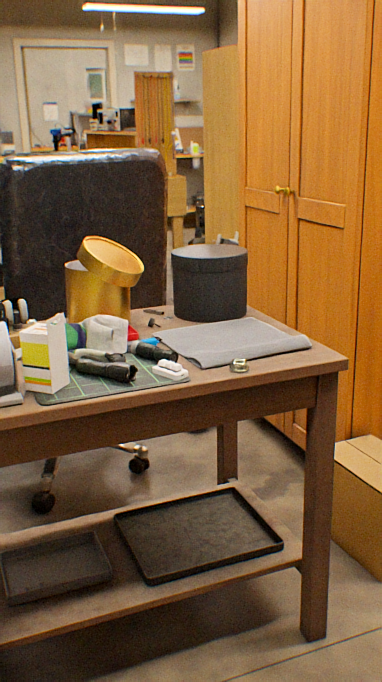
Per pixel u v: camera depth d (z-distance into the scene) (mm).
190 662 1624
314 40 2035
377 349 2106
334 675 1576
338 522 2033
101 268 1612
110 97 7762
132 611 1512
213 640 1691
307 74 2094
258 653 1646
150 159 2073
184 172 8335
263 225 2497
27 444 1257
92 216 2020
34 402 1260
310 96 2095
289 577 1916
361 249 1981
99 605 1514
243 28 2420
